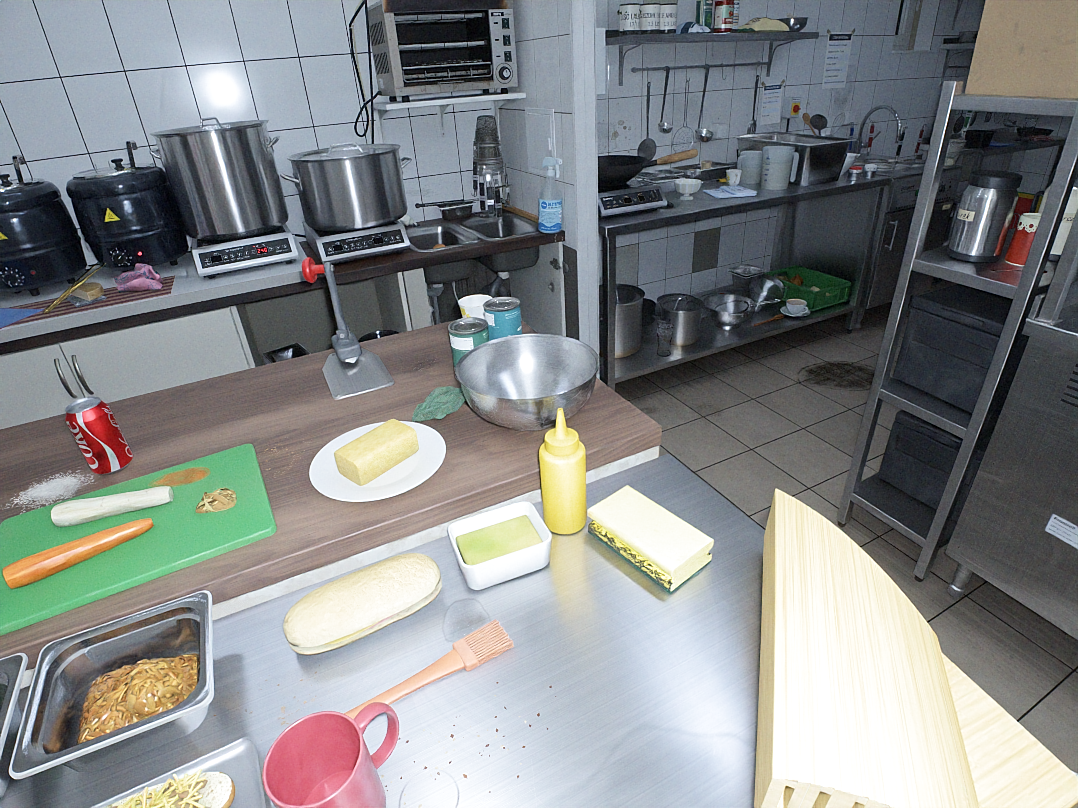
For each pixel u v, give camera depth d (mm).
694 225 3397
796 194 2683
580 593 722
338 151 2291
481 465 899
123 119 2021
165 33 1971
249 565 737
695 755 543
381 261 2124
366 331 2753
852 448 2413
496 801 517
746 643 646
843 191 2817
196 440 1006
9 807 521
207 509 811
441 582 726
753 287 3282
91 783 541
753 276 3508
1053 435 1342
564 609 702
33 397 1754
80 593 688
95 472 918
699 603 698
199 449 981
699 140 3089
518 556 726
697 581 728
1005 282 1351
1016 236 1442
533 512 791
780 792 432
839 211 3305
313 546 762
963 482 1588
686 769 532
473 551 749
